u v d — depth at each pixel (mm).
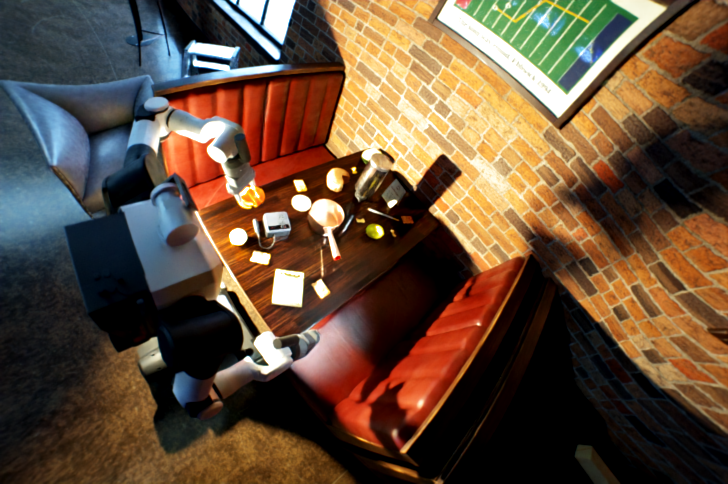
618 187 983
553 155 1150
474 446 706
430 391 825
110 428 1000
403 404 856
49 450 927
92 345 1133
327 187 1536
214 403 551
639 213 945
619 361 1196
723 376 931
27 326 1073
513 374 923
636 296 1049
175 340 383
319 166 1602
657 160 827
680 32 679
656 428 1178
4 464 898
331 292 1200
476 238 1623
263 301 1055
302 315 1090
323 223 1387
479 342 975
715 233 783
